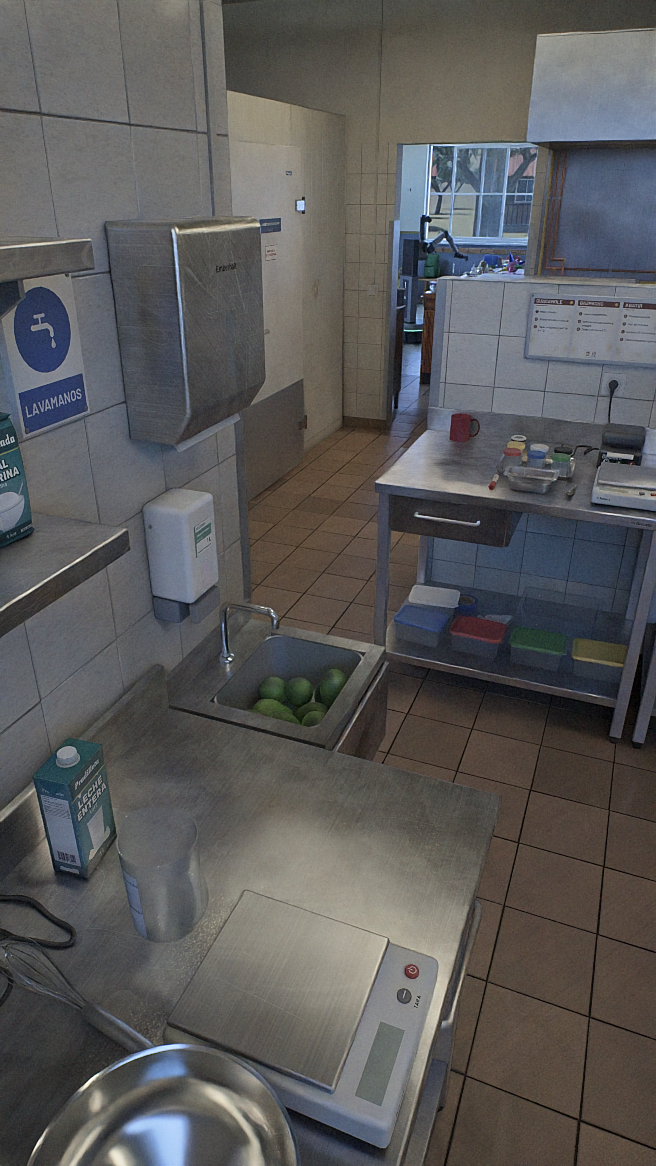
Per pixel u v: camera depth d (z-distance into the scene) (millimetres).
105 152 1140
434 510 2697
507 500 2556
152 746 1428
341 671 1680
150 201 1260
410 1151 1463
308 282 5439
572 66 4107
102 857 1191
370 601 3802
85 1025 953
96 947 1051
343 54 5396
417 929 1076
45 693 1226
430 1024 954
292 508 4899
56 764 1104
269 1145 785
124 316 1209
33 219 1032
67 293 1098
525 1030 1869
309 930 996
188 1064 825
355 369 6351
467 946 1166
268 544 4409
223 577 1742
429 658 2993
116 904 1113
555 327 2933
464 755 2773
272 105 4530
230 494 1703
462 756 2771
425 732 2889
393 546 4382
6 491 854
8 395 1044
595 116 4163
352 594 3868
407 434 6364
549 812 2520
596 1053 1819
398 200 5754
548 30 4906
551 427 3086
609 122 4151
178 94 1280
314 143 5143
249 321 1370
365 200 5756
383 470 5556
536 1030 1869
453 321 3079
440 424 3253
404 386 7894
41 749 1242
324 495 5108
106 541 892
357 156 5646
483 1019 1893
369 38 5298
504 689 3135
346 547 4373
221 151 1432
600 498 2482
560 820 2488
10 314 1006
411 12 5141
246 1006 903
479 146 12163
